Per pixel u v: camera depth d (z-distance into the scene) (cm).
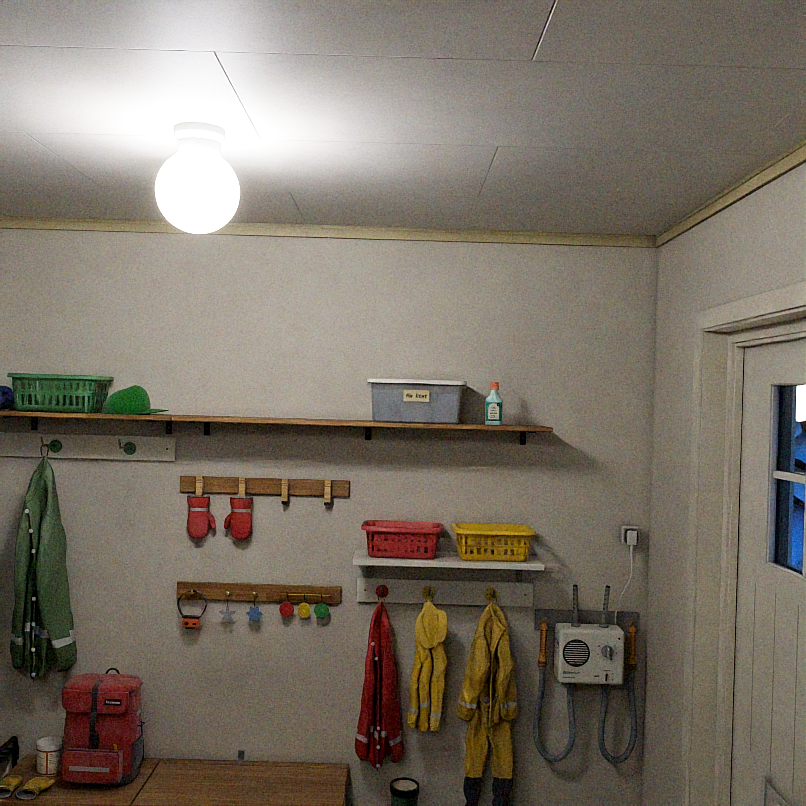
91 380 330.7
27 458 354.3
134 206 327.6
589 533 354.6
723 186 272.3
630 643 349.5
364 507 354.5
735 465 292.5
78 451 352.4
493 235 353.0
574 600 346.3
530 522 354.6
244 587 352.8
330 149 244.3
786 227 235.7
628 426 354.5
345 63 181.0
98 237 354.1
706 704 297.3
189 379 354.3
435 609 343.7
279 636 354.6
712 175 259.8
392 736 341.6
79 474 354.4
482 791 354.8
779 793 256.6
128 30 167.7
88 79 194.8
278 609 354.6
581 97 197.0
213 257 354.2
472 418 354.5
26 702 354.5
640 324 354.4
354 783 354.8
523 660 354.7
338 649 354.6
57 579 338.9
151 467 354.4
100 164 268.0
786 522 270.6
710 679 297.2
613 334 354.4
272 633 354.6
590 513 354.6
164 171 222.3
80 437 352.4
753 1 148.1
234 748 354.7
